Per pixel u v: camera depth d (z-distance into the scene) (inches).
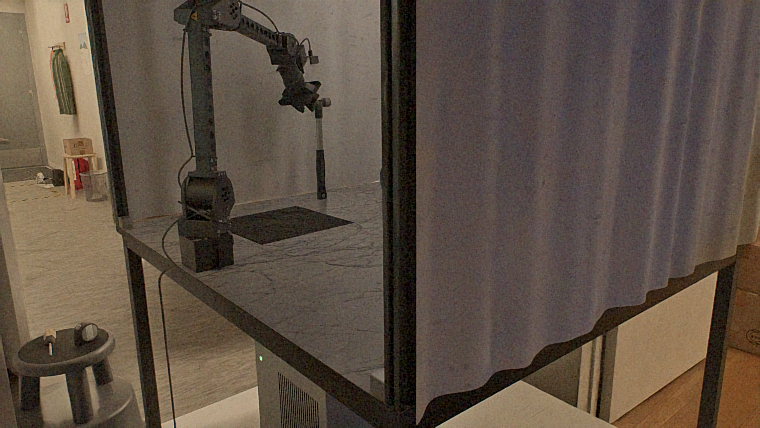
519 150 27.80
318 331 35.36
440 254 26.24
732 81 44.01
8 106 311.65
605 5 29.89
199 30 44.65
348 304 39.45
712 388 57.81
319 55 74.45
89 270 150.65
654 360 87.50
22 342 92.54
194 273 46.03
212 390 92.49
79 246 172.10
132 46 60.33
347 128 79.55
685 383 93.05
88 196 238.76
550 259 31.75
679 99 38.26
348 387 29.89
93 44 56.70
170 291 135.22
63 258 160.91
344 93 78.33
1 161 313.99
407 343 26.56
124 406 74.02
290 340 34.21
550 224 31.01
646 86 35.17
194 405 88.37
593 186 32.27
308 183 77.64
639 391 86.15
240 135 69.77
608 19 30.21
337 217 63.49
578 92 30.12
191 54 45.26
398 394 26.54
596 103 31.02
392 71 23.18
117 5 58.49
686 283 47.42
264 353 62.49
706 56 39.98
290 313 38.08
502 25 25.56
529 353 30.82
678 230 42.92
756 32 44.13
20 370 68.41
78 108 260.13
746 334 102.67
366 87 80.58
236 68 67.82
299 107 68.71
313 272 45.92
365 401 28.84
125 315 121.98
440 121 24.58
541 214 29.72
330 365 31.22
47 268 152.67
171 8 62.11
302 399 57.20
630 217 37.11
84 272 149.16
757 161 50.33
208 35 45.79
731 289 54.92
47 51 287.78
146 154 63.29
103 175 234.07
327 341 34.02
